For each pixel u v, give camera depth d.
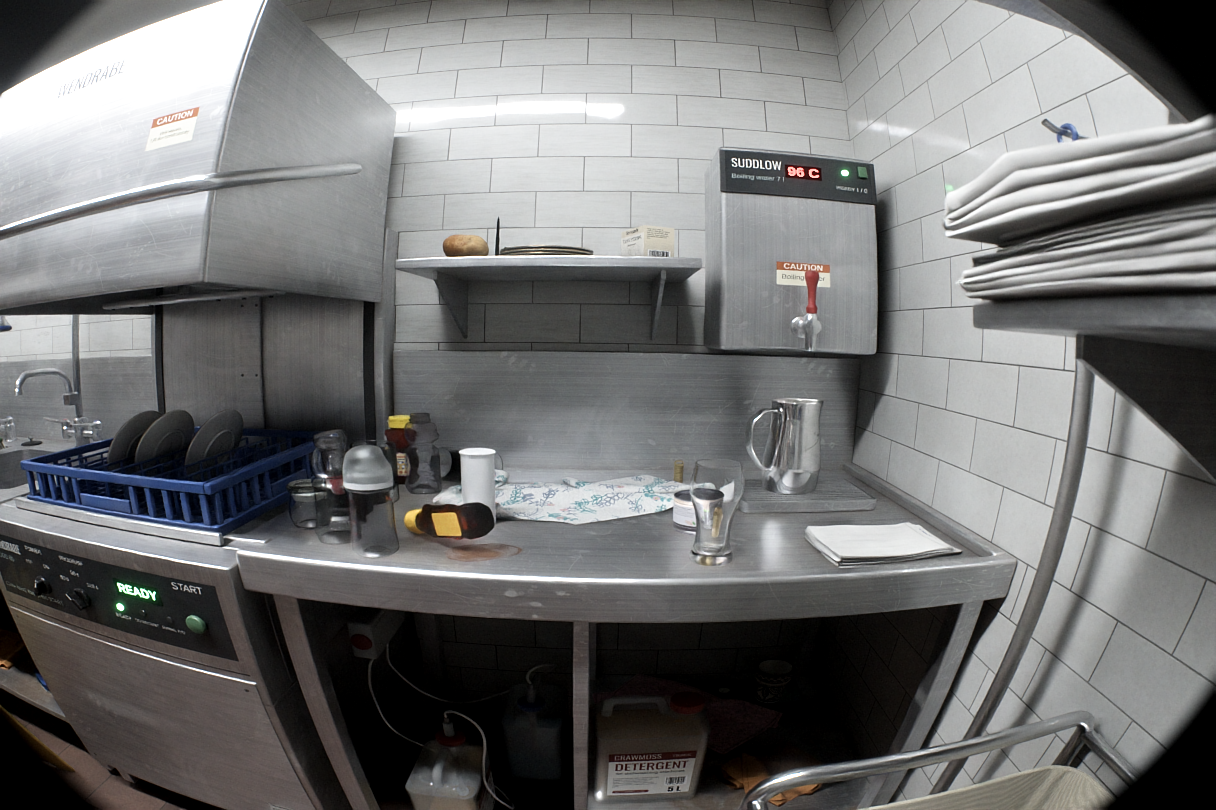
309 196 0.856
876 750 0.924
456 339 1.325
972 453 0.814
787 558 0.776
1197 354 0.291
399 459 1.138
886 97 0.990
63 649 0.710
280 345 1.260
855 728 1.051
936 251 0.910
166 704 0.712
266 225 0.744
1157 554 0.403
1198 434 0.300
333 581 0.675
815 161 1.017
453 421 1.323
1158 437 0.426
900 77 0.907
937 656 0.724
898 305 1.082
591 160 1.256
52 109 0.566
